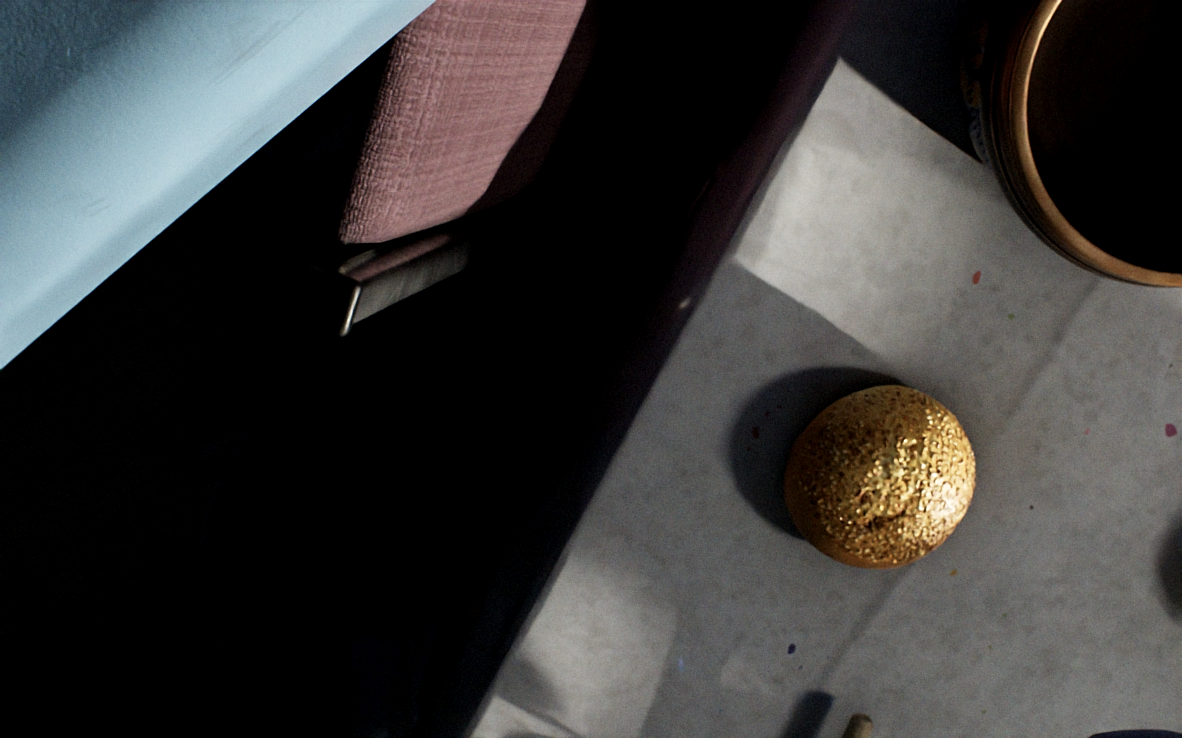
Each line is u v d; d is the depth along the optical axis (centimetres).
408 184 42.7
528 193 60.2
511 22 44.8
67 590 138.3
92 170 9.9
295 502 122.0
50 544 136.6
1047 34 45.3
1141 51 45.6
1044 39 45.3
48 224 10.1
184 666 141.0
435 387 100.5
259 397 131.3
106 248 11.2
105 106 9.6
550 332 128.9
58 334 129.4
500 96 46.9
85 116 9.6
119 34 9.4
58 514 135.5
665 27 67.5
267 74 9.9
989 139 43.0
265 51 9.7
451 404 98.7
